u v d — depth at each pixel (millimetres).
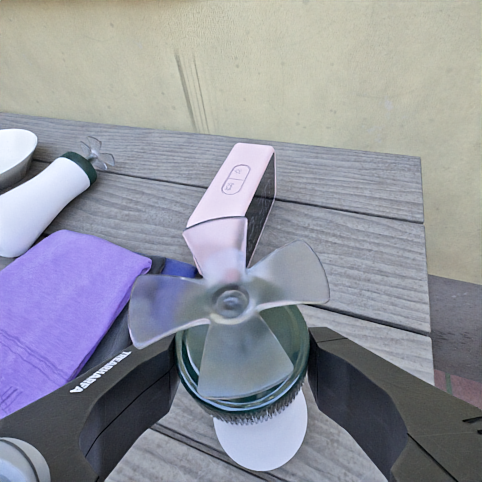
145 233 388
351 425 100
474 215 521
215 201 284
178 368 112
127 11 463
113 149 538
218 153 497
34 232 369
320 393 112
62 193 402
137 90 564
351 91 439
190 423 239
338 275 318
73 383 89
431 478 57
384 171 426
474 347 816
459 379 959
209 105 536
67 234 364
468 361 879
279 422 146
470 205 510
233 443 174
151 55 503
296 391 113
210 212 274
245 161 323
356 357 103
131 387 96
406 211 371
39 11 515
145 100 575
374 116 454
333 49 407
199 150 509
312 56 422
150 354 107
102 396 83
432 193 516
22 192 368
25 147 533
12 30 562
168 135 553
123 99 591
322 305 299
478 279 628
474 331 764
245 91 494
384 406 84
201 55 474
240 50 449
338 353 106
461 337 802
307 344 114
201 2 420
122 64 534
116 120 639
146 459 226
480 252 575
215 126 565
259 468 198
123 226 400
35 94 664
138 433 100
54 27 527
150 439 234
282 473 213
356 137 488
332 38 398
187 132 554
